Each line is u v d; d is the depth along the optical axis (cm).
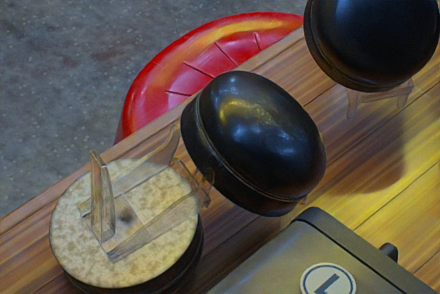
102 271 56.6
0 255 60.8
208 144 56.6
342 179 65.8
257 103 57.8
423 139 68.3
